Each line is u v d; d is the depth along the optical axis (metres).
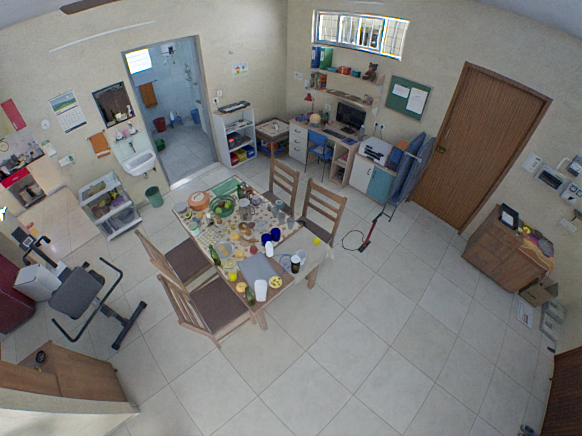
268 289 1.549
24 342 1.573
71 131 1.841
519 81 1.403
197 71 2.679
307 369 1.798
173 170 3.764
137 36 1.784
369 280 2.411
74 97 1.678
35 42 1.093
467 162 2.344
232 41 2.607
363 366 1.801
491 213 2.268
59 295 1.051
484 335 1.880
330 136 3.072
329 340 1.979
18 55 1.037
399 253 2.653
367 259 2.598
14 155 2.700
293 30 2.960
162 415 1.433
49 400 0.702
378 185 3.015
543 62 1.138
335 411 1.544
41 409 0.614
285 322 2.099
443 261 2.561
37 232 2.707
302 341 1.974
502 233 1.963
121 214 2.796
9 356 1.413
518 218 1.949
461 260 2.564
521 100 1.516
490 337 1.854
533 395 1.339
